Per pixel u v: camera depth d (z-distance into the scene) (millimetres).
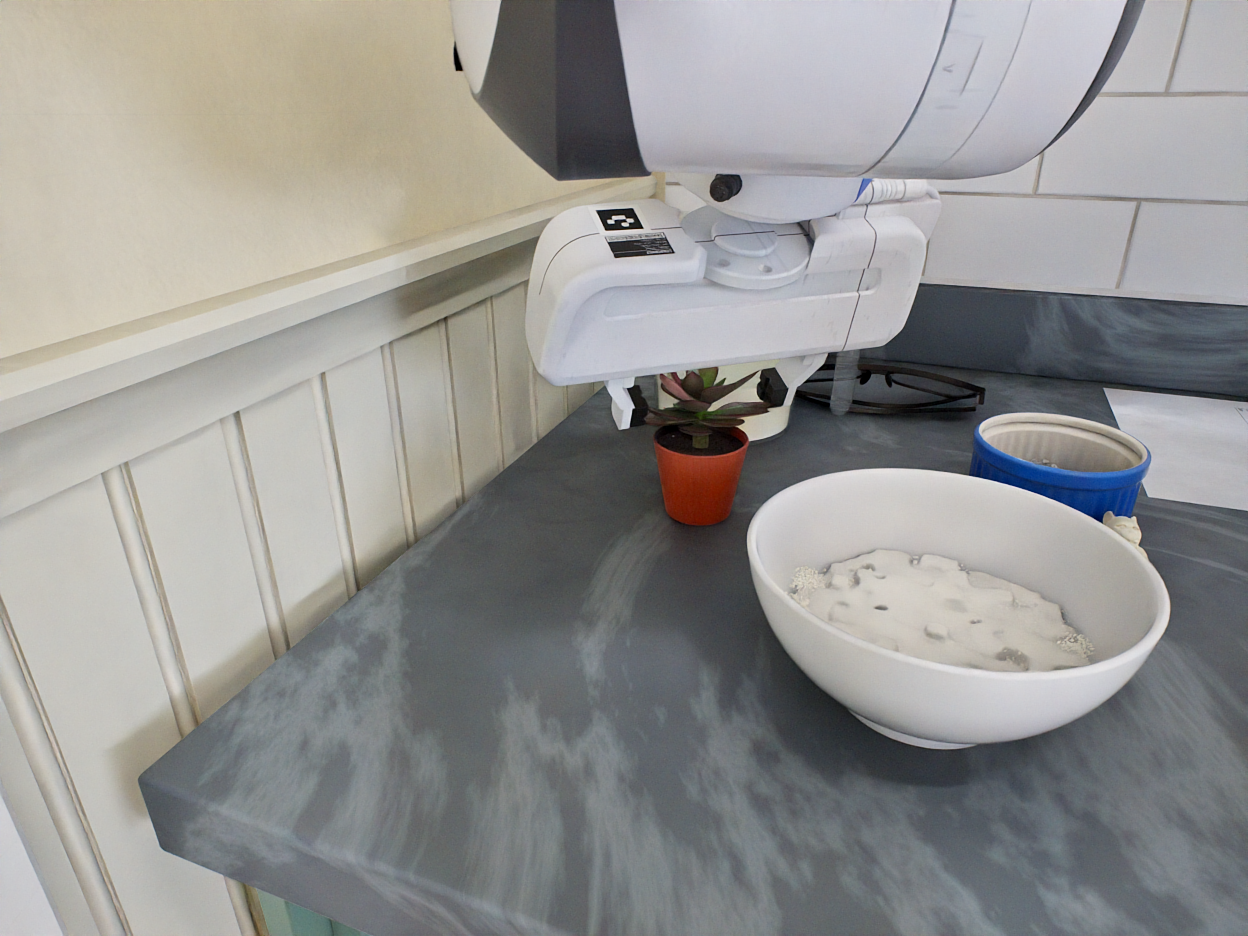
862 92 200
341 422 428
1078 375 695
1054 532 353
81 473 295
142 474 322
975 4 189
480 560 444
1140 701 340
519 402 615
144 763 344
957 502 379
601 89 190
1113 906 256
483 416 567
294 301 360
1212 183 620
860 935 248
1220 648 371
